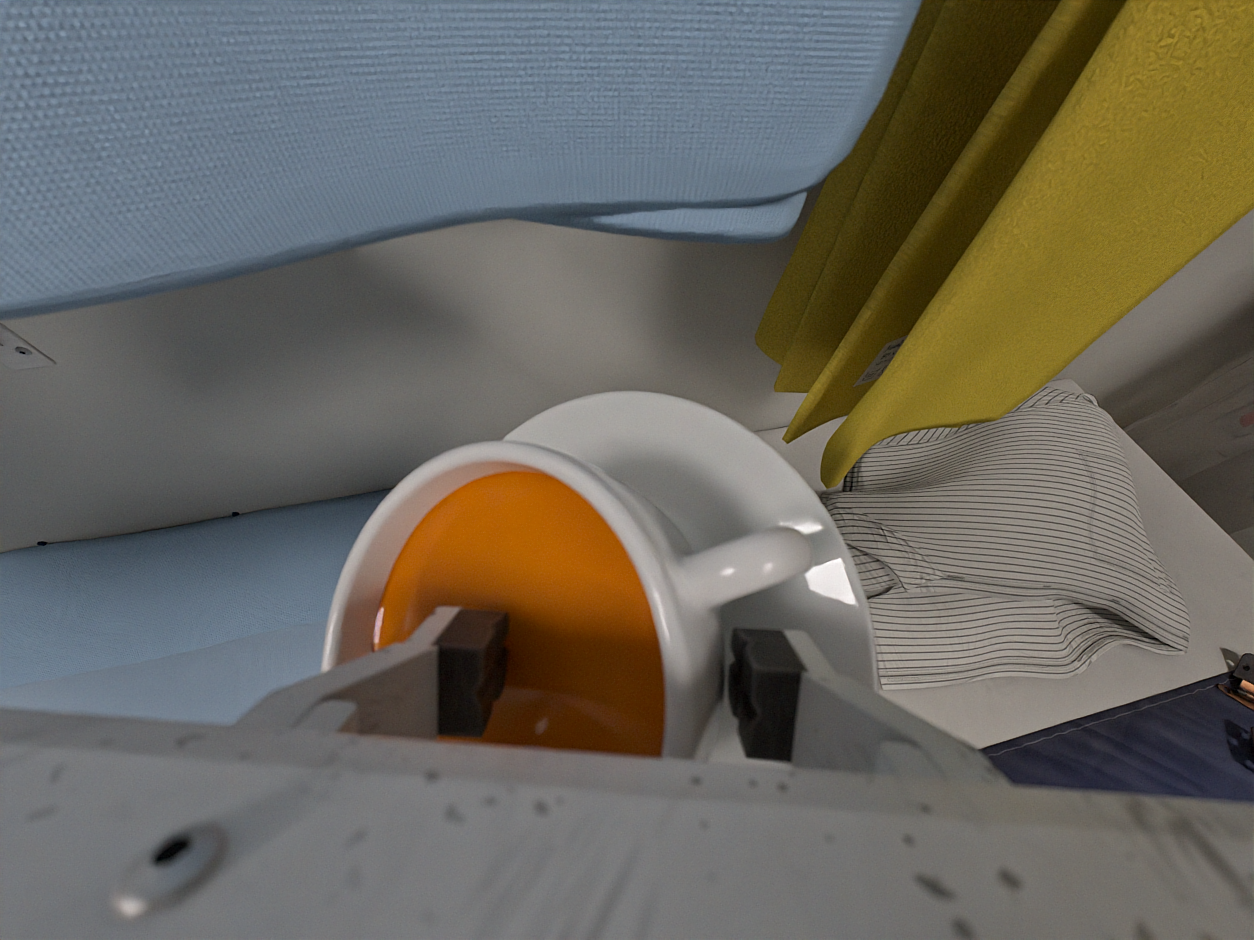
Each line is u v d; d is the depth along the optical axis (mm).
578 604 94
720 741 124
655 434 141
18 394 317
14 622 423
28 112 68
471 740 100
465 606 108
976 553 435
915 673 437
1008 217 167
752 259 365
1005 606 443
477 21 82
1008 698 433
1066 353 282
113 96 71
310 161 87
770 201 113
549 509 102
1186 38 131
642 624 87
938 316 200
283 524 486
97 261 81
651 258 343
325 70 81
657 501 147
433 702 81
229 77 76
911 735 63
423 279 314
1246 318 657
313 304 311
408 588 117
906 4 84
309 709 62
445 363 382
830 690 74
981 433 517
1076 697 436
